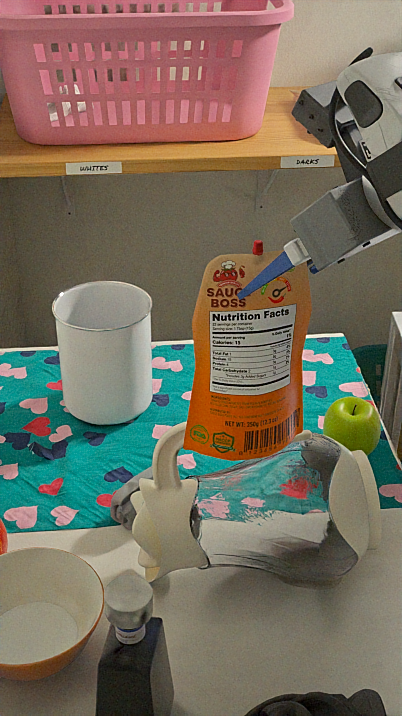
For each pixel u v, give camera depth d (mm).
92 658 892
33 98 1594
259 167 1634
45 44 1533
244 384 783
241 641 910
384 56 612
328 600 956
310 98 638
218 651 899
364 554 1014
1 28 1500
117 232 2154
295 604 951
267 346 776
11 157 1610
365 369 2354
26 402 1260
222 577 983
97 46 1543
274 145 1668
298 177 2121
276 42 1607
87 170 1606
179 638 913
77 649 831
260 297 759
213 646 904
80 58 1554
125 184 2090
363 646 905
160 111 1630
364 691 825
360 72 589
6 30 1521
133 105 1618
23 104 1609
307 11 1918
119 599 723
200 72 1967
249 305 759
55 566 926
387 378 1716
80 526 1049
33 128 1636
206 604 951
